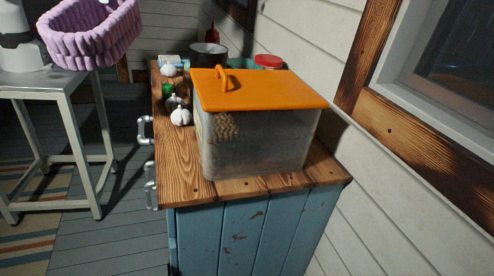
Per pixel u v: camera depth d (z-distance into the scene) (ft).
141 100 8.157
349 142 2.160
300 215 2.311
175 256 2.105
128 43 1.878
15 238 4.040
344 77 2.065
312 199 2.223
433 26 1.626
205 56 2.149
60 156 4.999
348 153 2.181
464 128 1.430
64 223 4.375
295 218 2.310
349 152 2.169
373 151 1.924
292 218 2.295
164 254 4.167
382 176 1.862
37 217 4.382
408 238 1.700
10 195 4.136
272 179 1.979
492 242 1.261
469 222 1.350
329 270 2.570
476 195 1.255
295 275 2.987
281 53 3.182
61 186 4.980
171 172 1.896
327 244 2.569
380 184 1.885
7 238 4.023
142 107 7.816
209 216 1.939
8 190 4.744
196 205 1.829
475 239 1.330
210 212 1.916
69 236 4.200
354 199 2.155
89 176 3.935
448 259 1.466
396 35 1.686
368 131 1.871
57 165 5.409
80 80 3.628
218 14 5.952
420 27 1.708
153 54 8.809
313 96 1.839
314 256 2.815
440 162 1.405
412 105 1.609
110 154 5.114
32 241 4.037
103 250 4.087
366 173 2.006
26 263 3.763
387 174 1.820
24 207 4.015
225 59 2.262
